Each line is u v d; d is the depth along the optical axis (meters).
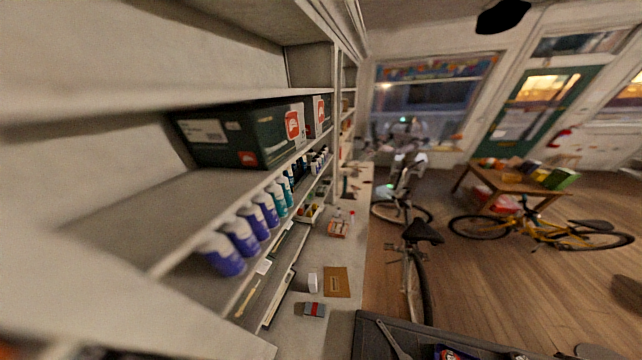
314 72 0.975
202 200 0.377
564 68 2.705
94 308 0.178
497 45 2.700
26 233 0.134
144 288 0.219
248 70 0.715
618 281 1.600
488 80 3.059
